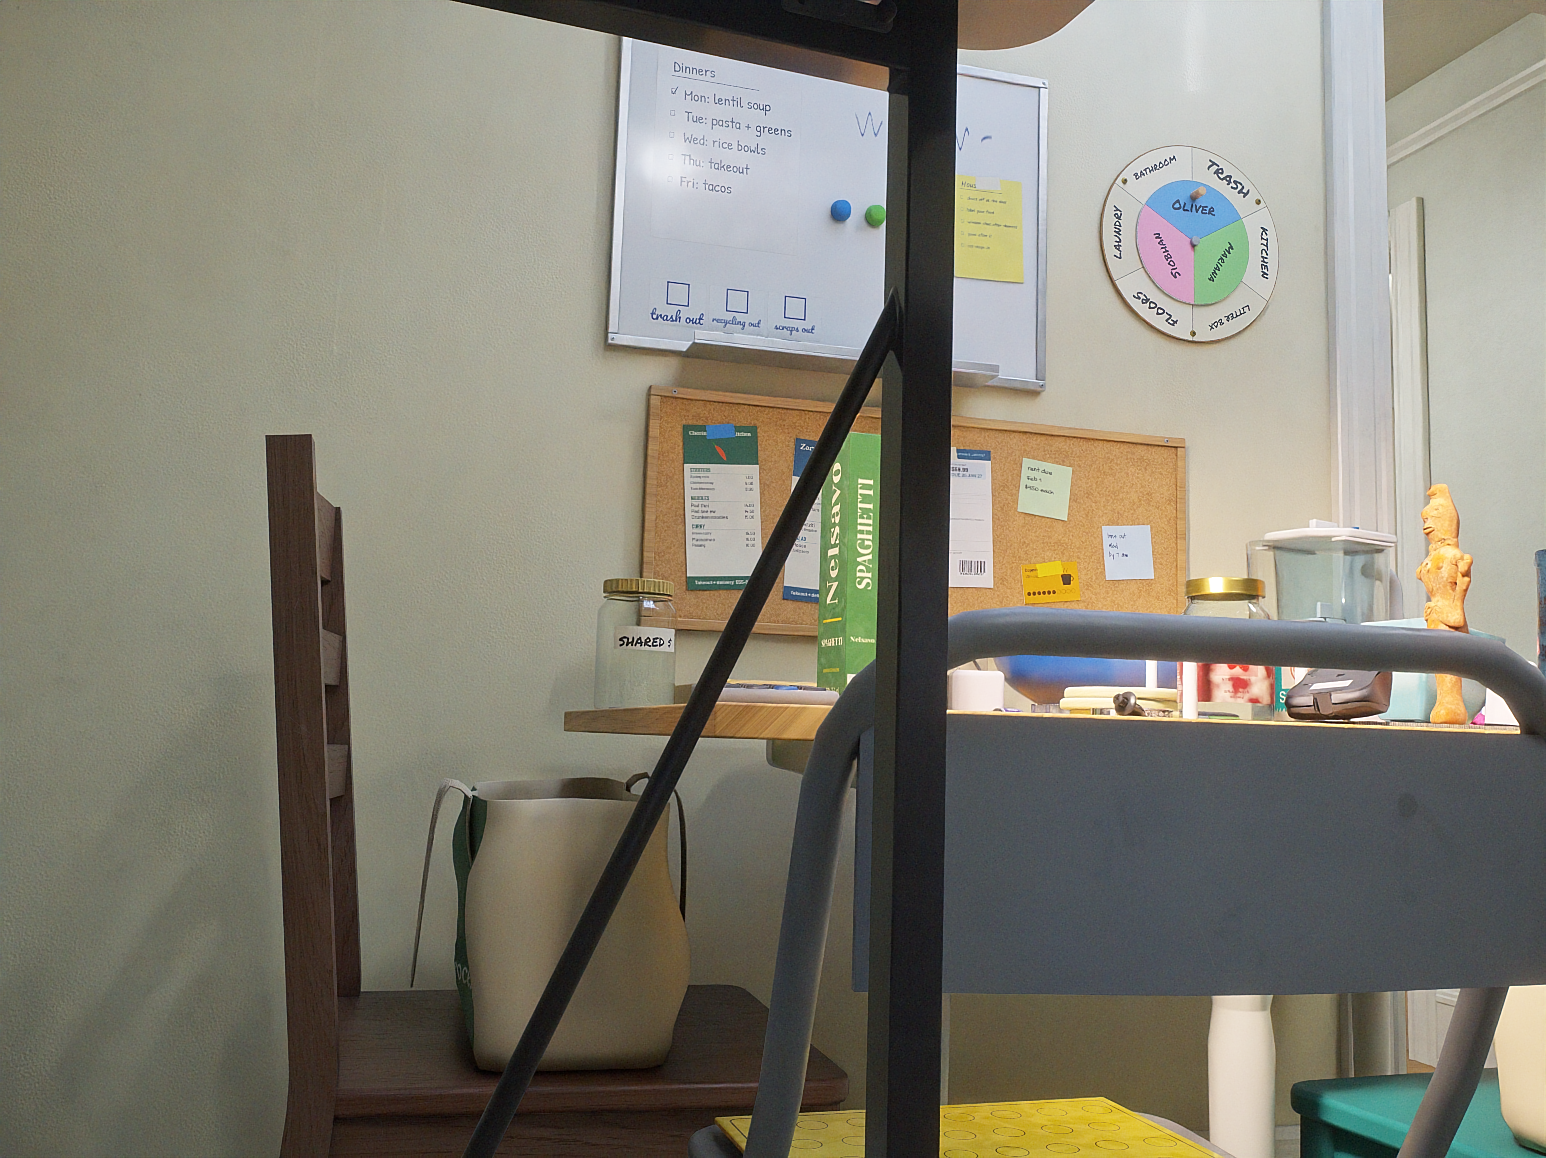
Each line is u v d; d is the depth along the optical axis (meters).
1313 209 2.110
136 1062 1.541
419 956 1.636
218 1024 1.568
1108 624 0.613
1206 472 2.008
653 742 1.741
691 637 1.769
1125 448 1.961
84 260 1.614
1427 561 1.140
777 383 1.838
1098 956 0.603
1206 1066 1.908
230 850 1.591
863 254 1.881
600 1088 1.068
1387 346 2.100
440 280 1.727
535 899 1.109
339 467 1.670
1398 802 0.646
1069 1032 1.857
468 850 1.192
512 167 1.768
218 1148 1.555
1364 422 2.074
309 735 1.049
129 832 1.564
